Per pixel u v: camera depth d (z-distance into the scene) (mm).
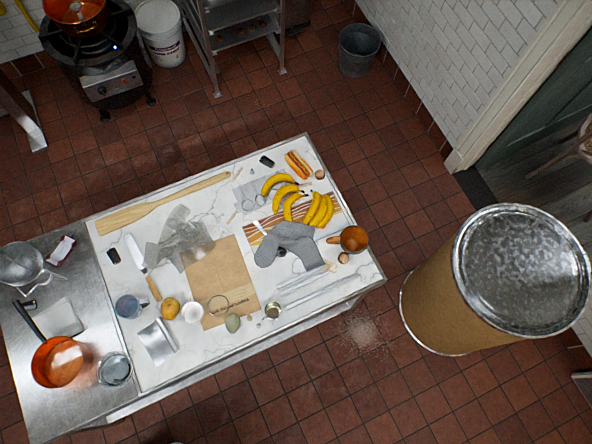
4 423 2425
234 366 2574
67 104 3140
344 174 3033
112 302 1797
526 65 2113
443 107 2876
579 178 3093
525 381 2608
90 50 2677
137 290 1818
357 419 2501
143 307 1775
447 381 2591
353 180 3022
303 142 2089
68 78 2738
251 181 1995
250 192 1985
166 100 3184
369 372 2593
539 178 3082
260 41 3400
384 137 3147
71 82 2768
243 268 1863
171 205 1953
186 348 1747
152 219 1927
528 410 2553
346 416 2504
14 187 2906
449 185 3035
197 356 1738
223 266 1863
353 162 3069
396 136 3154
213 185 1994
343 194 2981
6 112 2962
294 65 3334
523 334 1807
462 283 1882
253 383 2546
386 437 2475
